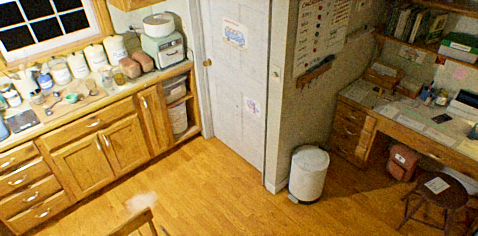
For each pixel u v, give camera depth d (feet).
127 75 8.237
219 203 8.790
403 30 7.441
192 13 7.962
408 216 7.602
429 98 7.917
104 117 7.822
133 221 4.838
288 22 5.707
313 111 8.200
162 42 8.157
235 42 7.587
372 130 8.253
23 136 6.675
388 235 7.889
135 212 8.619
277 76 6.555
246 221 8.326
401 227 8.050
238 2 6.847
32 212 7.680
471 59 6.664
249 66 7.635
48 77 7.960
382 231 7.980
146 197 9.004
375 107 8.041
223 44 8.034
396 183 9.150
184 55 8.924
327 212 8.468
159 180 9.480
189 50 8.794
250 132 9.025
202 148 10.497
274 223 8.257
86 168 8.201
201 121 10.525
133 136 8.782
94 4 8.290
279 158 8.140
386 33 7.793
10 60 7.454
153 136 9.264
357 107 8.214
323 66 7.036
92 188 8.614
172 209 8.671
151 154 9.649
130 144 8.843
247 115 8.728
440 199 6.943
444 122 7.518
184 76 9.384
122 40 8.653
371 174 9.441
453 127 7.370
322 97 8.174
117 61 8.797
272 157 8.189
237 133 9.603
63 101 7.500
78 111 7.289
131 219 4.818
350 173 9.496
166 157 10.216
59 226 8.324
